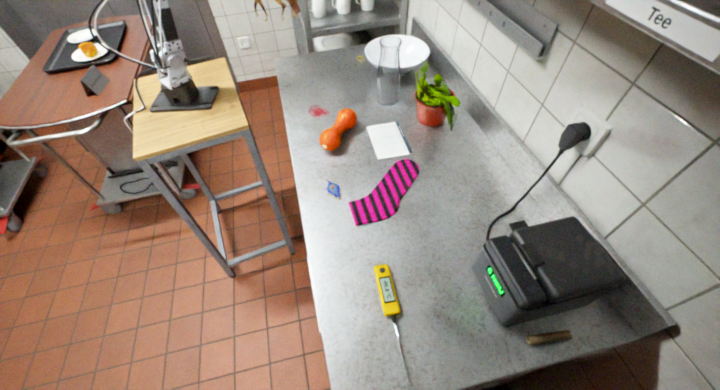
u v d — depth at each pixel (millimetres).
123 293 1620
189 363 1404
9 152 2338
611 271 553
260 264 1684
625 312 625
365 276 710
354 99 1116
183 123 1044
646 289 585
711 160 460
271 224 1837
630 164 577
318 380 1340
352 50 1325
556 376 913
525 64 778
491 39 884
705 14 237
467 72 1037
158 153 974
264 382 1345
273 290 1592
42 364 1430
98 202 1803
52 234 1867
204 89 1143
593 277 548
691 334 535
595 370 762
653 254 570
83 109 1326
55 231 1880
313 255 748
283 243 1604
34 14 2029
